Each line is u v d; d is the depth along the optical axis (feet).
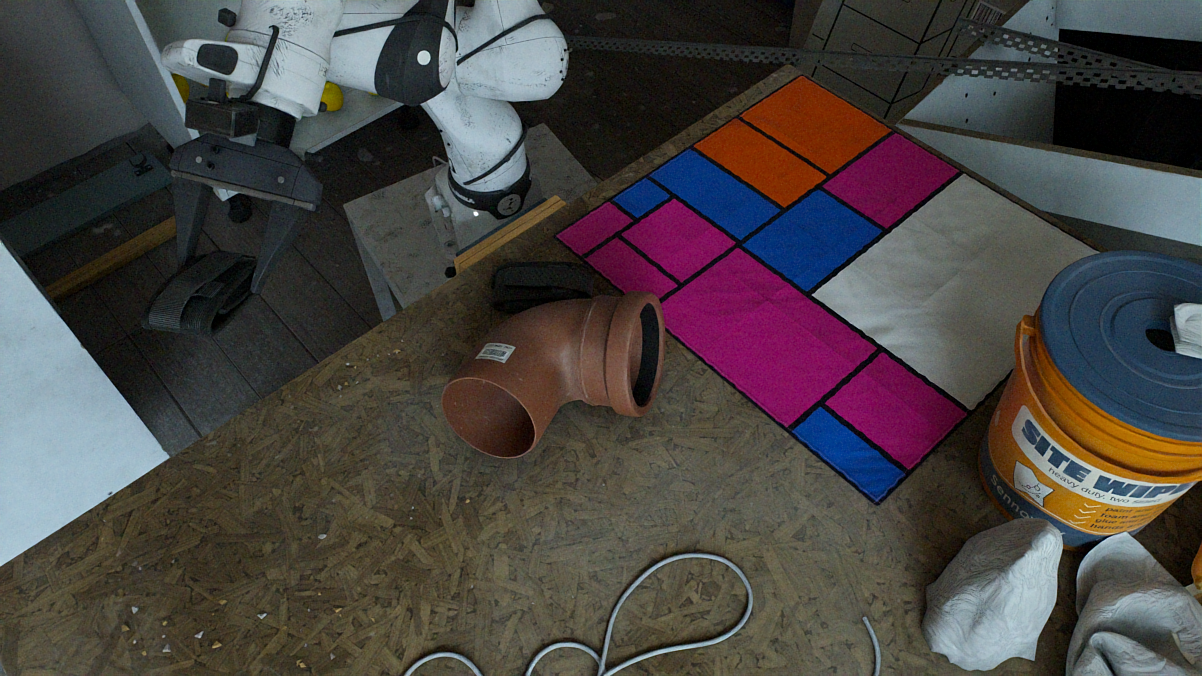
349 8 2.861
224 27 7.973
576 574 2.965
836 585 2.916
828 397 3.346
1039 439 2.686
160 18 7.555
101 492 5.403
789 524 3.049
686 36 8.931
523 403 2.946
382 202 4.927
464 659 2.795
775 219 3.903
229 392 6.512
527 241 3.874
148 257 7.359
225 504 3.159
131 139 8.239
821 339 3.507
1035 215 3.870
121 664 2.833
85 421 5.025
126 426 5.247
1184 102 6.536
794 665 2.768
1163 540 2.974
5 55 7.111
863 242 3.807
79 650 2.864
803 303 3.619
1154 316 2.550
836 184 4.022
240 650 2.848
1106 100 6.495
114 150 8.157
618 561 2.988
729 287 3.681
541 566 2.986
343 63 2.900
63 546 3.082
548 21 3.763
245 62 2.553
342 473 3.219
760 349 3.488
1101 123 6.595
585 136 8.074
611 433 3.285
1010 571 2.513
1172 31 5.138
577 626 2.861
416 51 2.846
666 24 9.062
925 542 2.995
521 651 2.819
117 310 7.016
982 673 2.736
